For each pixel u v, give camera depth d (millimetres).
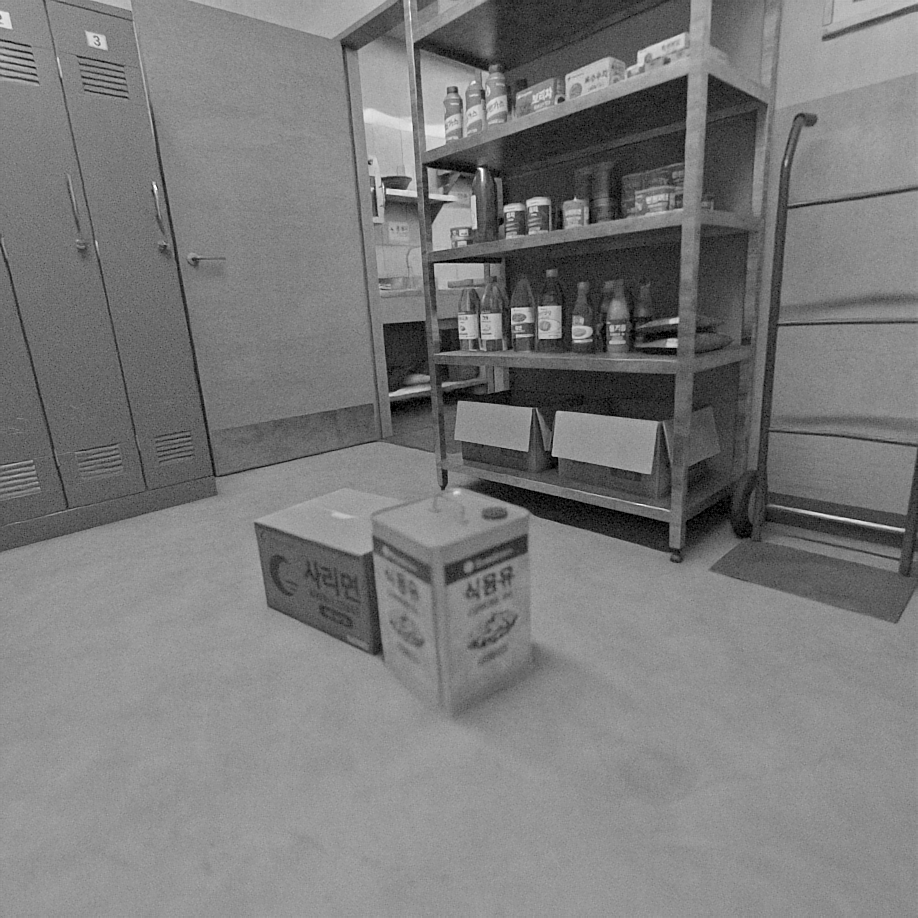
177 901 745
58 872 795
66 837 849
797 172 1578
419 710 1071
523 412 1947
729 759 915
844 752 915
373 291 3200
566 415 1824
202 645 1332
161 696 1158
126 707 1131
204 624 1424
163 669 1248
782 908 691
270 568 1432
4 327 1899
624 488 1731
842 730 960
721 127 1689
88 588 1661
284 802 887
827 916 680
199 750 1005
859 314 1548
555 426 1857
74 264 2005
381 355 3302
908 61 1369
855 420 1608
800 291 1636
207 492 2447
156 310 2206
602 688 1100
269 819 858
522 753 954
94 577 1732
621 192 1952
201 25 2406
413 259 4444
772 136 1601
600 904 709
